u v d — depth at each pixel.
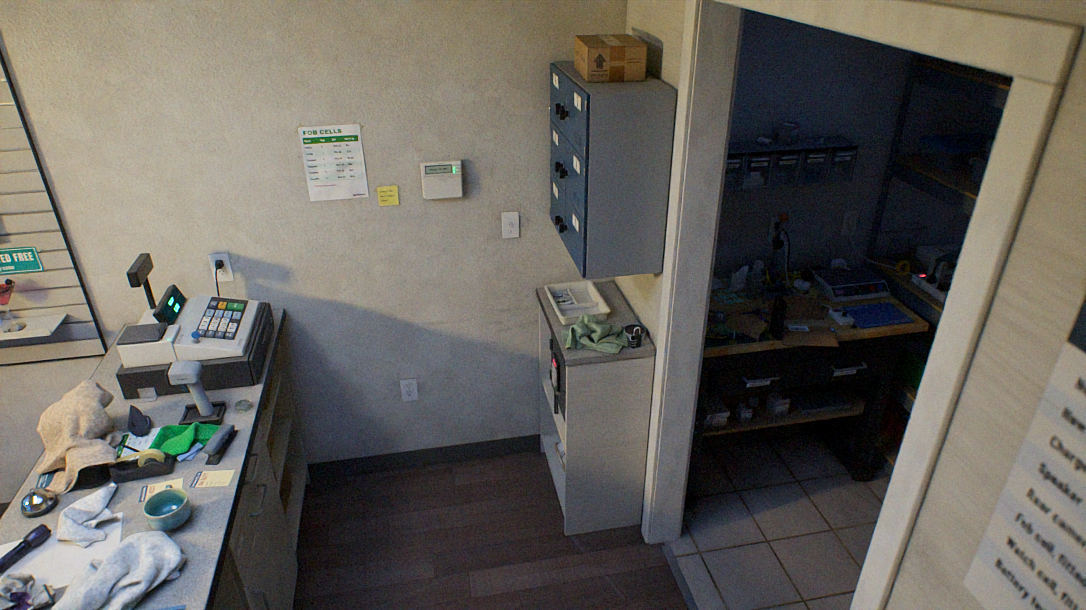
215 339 2.322
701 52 1.972
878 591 1.345
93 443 1.918
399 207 2.716
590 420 2.685
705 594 2.702
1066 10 0.861
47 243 2.498
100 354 2.738
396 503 3.131
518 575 2.785
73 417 1.976
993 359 1.033
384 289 2.869
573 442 2.721
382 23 2.393
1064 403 0.917
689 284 2.338
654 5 2.255
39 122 2.325
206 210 2.575
